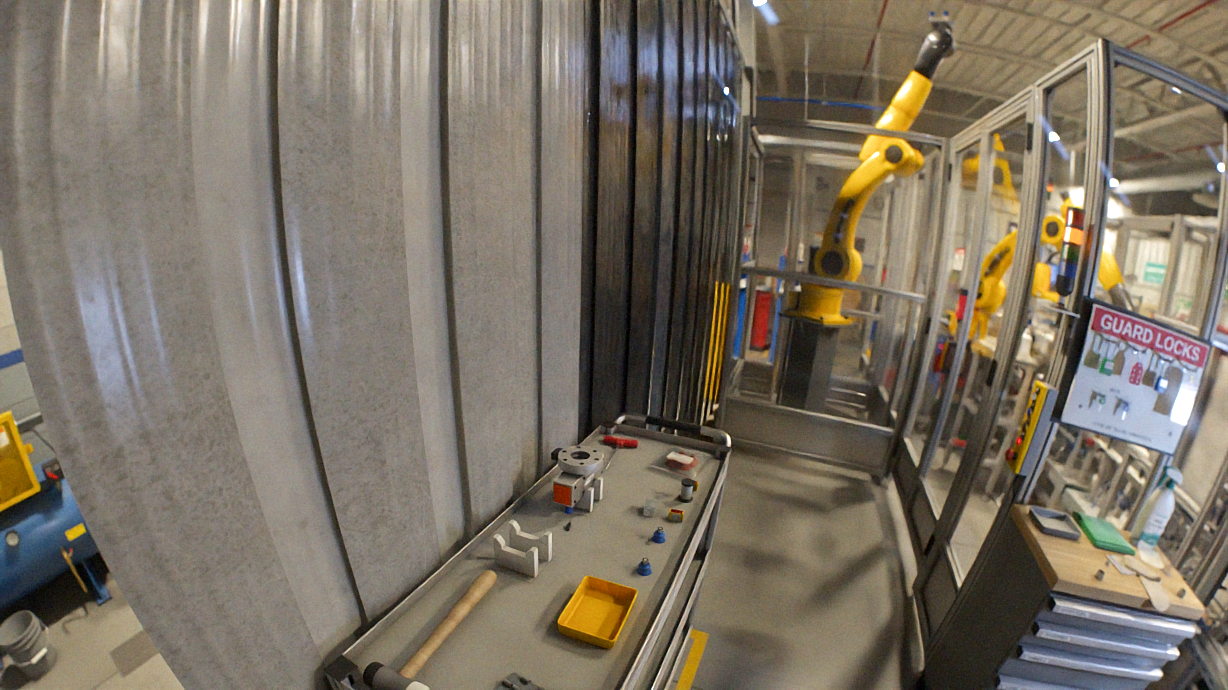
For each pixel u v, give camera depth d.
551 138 0.907
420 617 0.757
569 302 1.136
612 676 0.654
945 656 1.275
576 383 1.284
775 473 3.026
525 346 1.052
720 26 2.136
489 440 0.953
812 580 2.056
